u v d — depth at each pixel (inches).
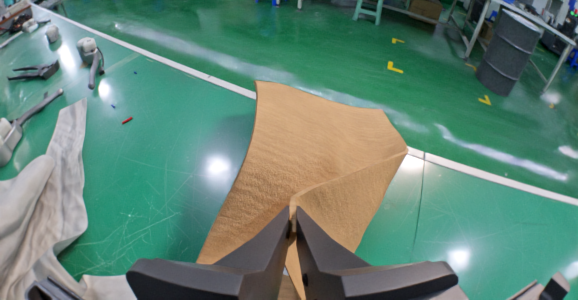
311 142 5.88
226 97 9.76
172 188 6.21
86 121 7.83
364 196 4.87
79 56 12.26
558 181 32.08
